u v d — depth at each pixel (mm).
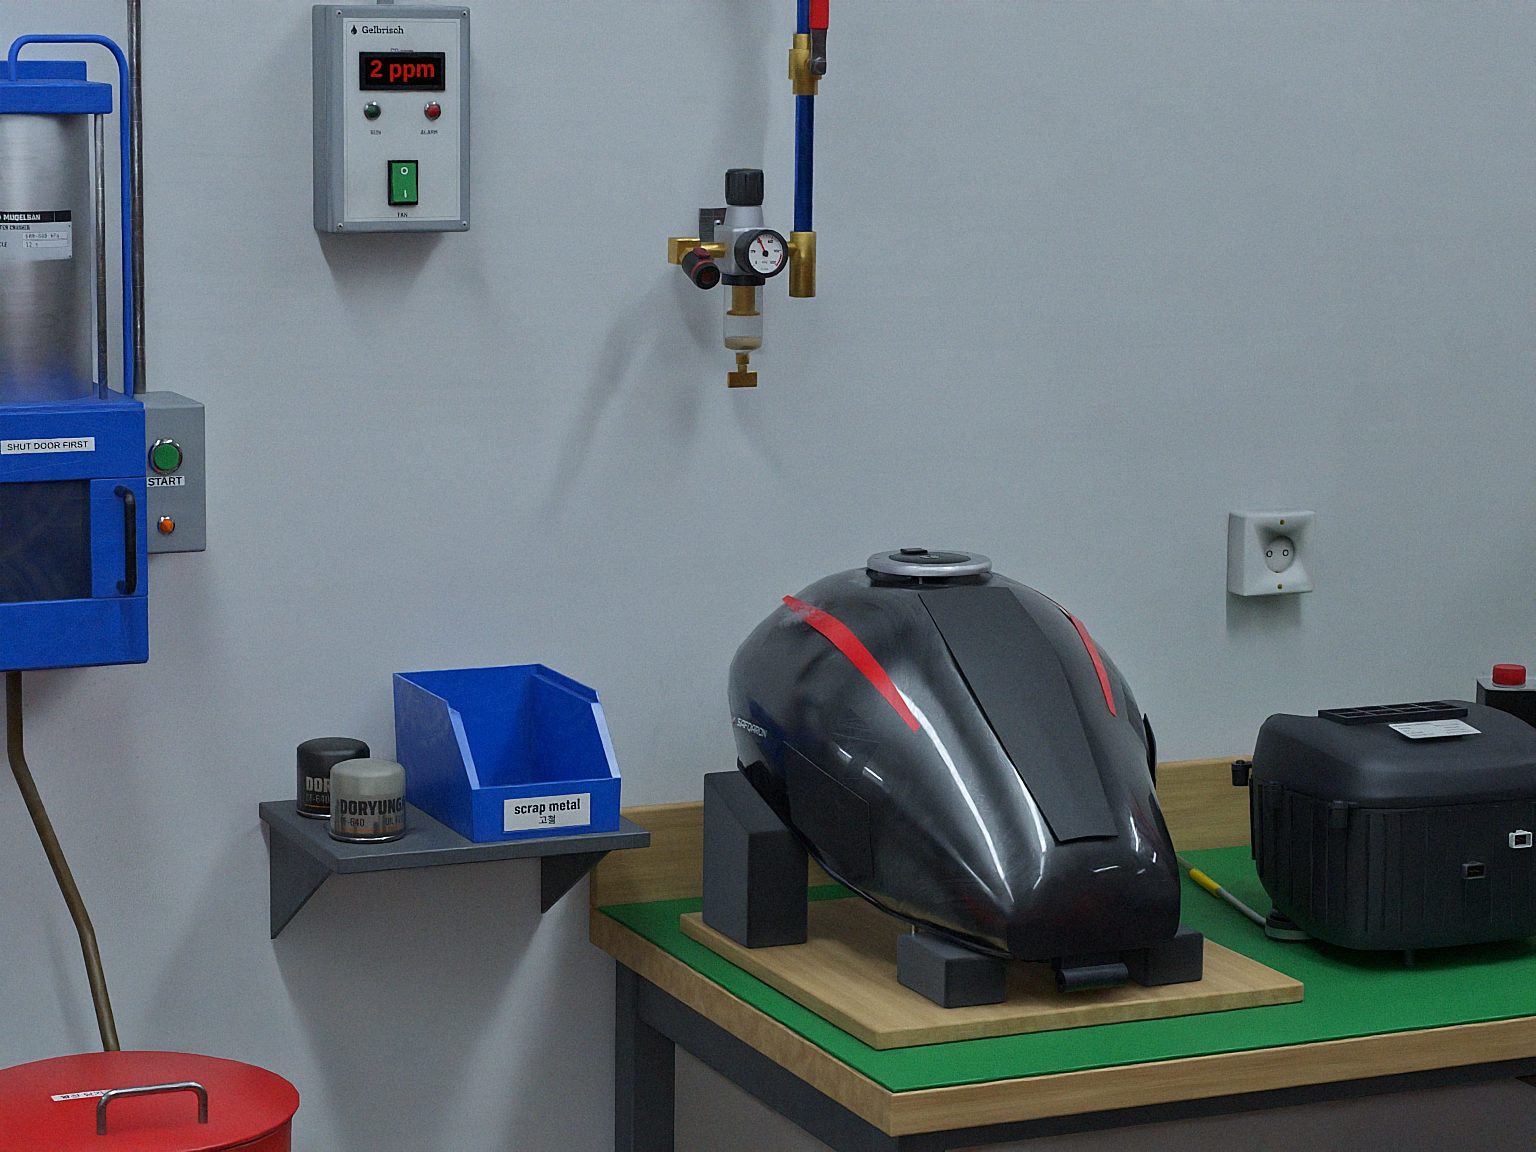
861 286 3592
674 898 3575
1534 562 3961
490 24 3401
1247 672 3836
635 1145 3547
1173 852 3207
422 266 3409
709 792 3377
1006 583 3374
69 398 3139
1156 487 3759
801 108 3461
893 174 3588
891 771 3208
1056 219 3667
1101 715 3271
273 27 3319
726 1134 3670
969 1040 3107
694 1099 3650
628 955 3471
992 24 3607
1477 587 3936
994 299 3653
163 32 3280
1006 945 3116
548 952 3563
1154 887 3165
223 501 3366
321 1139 3497
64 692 3332
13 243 3093
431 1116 3539
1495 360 3902
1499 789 3338
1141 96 3685
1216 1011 3201
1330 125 3778
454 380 3438
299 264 3361
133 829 3377
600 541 3521
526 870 3541
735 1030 3249
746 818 3324
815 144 3550
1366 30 3779
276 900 3419
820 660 3292
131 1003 3401
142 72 3278
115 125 3275
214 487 3360
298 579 3406
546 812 3289
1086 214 3680
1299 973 3332
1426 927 3323
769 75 3520
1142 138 3693
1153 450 3751
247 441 3366
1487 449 3915
